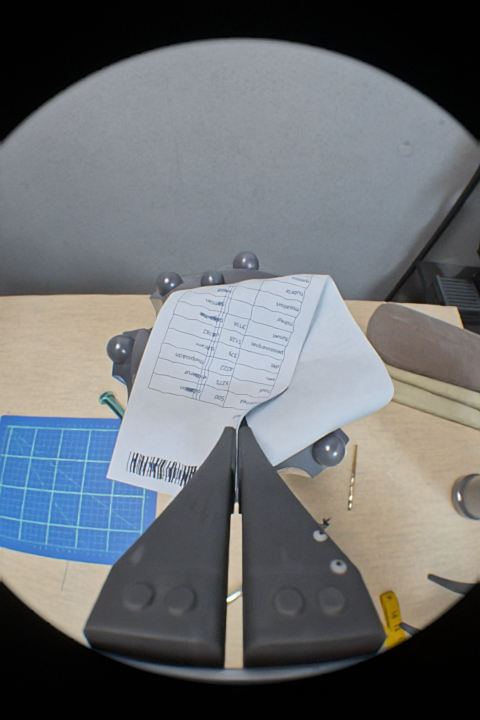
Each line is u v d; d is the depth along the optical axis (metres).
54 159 0.603
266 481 0.071
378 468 0.431
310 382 0.135
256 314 0.145
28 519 0.390
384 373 0.138
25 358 0.502
